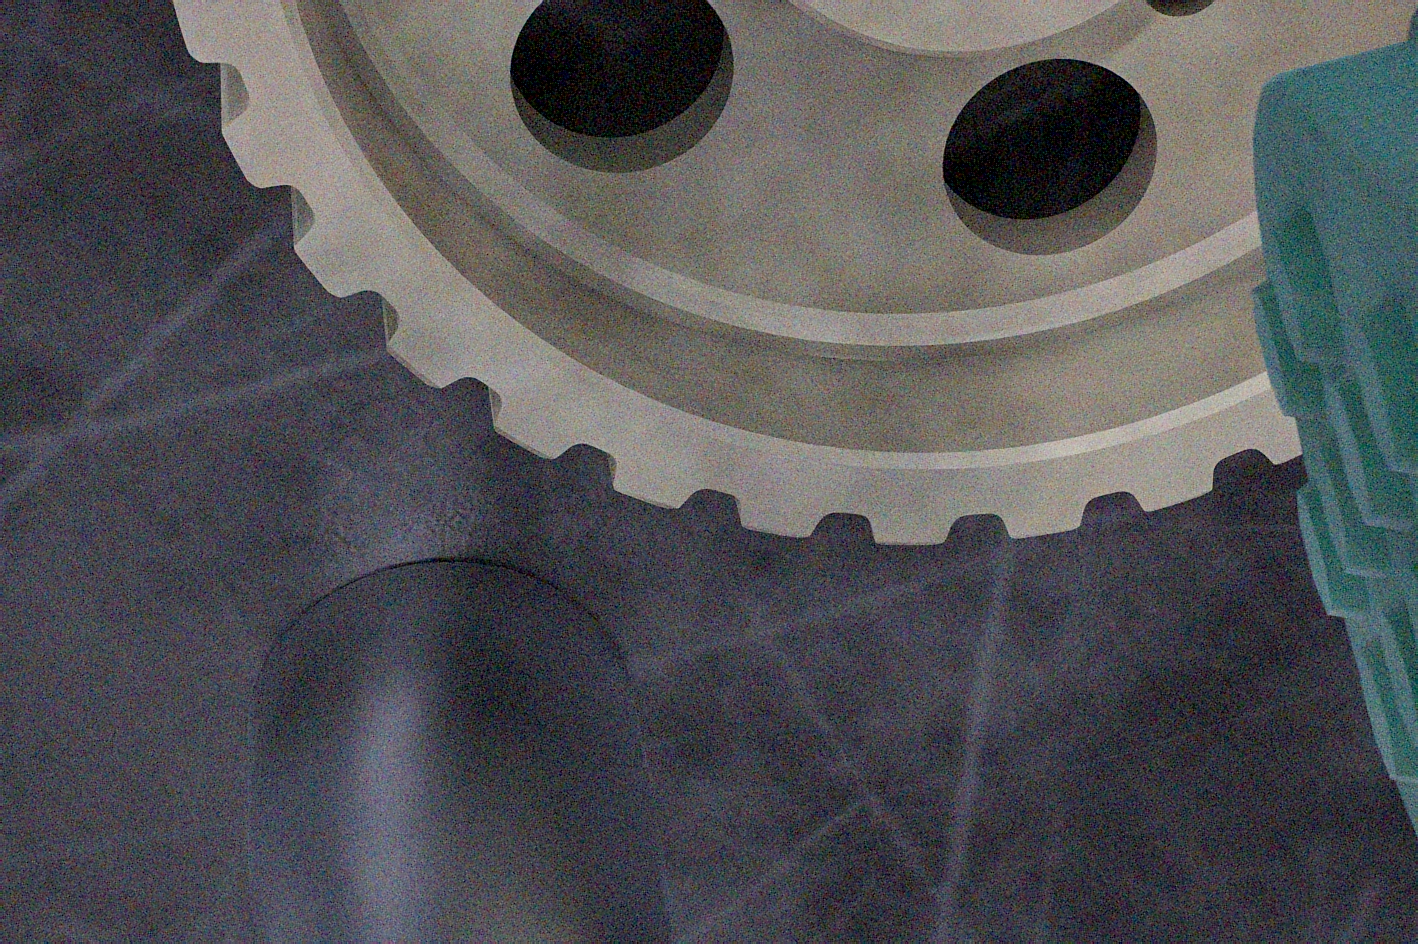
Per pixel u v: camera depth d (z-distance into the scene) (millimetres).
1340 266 66
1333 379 71
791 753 300
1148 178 263
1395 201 59
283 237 271
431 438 281
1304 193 69
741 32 252
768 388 258
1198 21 256
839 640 295
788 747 300
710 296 262
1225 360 258
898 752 301
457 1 249
